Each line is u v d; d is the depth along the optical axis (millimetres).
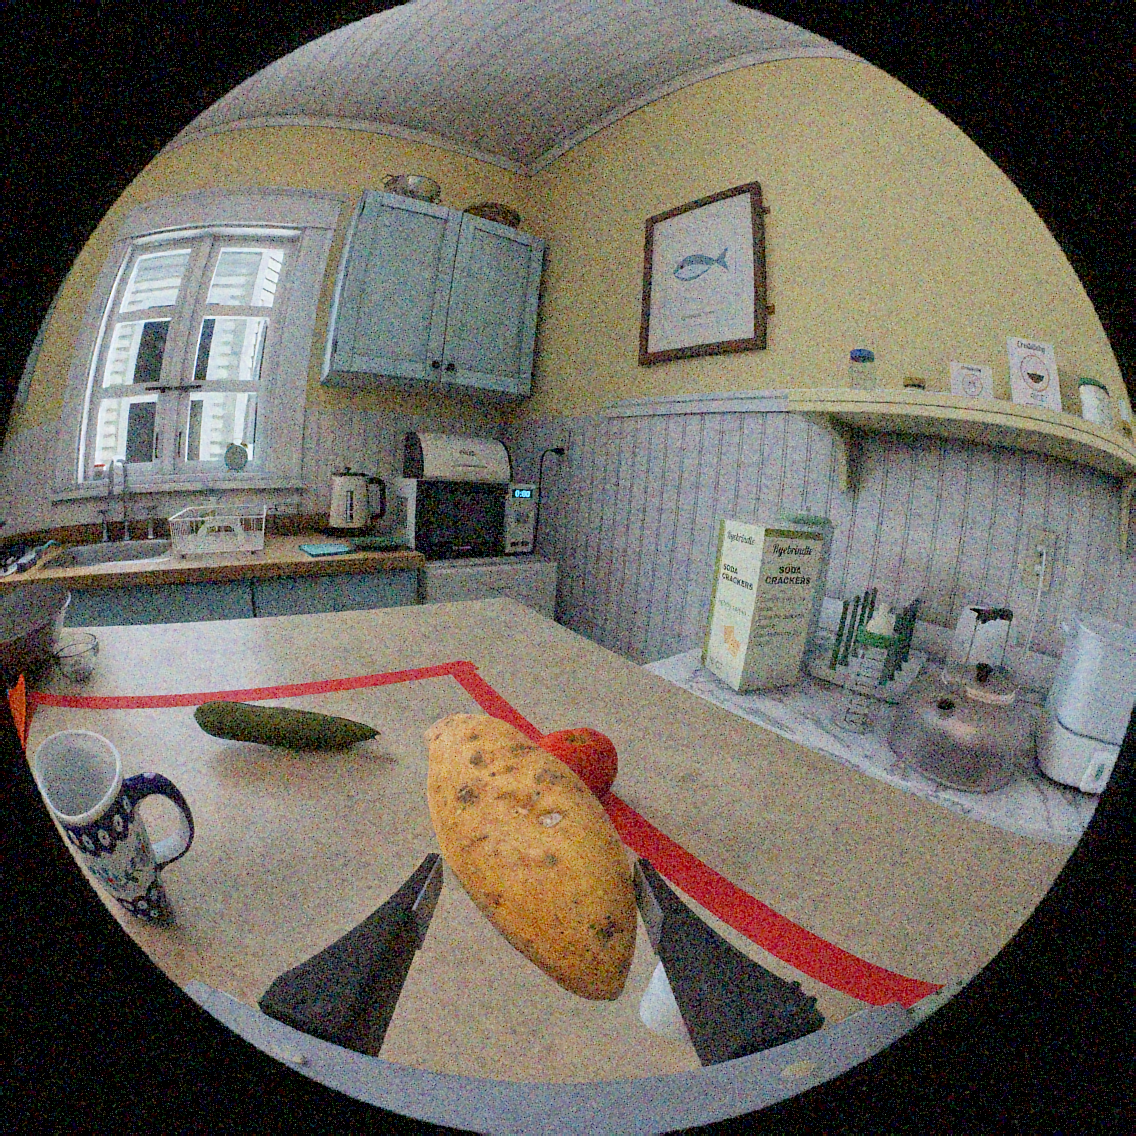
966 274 558
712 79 888
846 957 152
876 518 834
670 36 692
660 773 358
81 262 483
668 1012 122
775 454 1020
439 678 507
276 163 1054
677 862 254
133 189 498
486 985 154
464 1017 131
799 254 879
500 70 971
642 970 170
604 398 1486
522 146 1548
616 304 1405
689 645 1264
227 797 243
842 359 852
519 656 597
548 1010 142
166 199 749
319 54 512
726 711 474
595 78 1031
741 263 1004
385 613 715
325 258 1344
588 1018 138
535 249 1606
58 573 595
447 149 1485
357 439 1635
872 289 756
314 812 259
